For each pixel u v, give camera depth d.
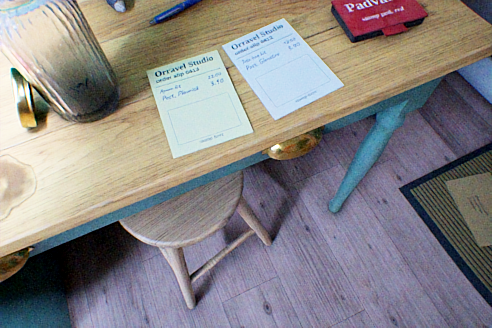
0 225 0.375
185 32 0.496
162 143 0.411
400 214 1.107
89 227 0.460
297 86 0.436
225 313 1.002
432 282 1.007
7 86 0.468
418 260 1.038
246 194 1.170
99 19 0.519
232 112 0.424
